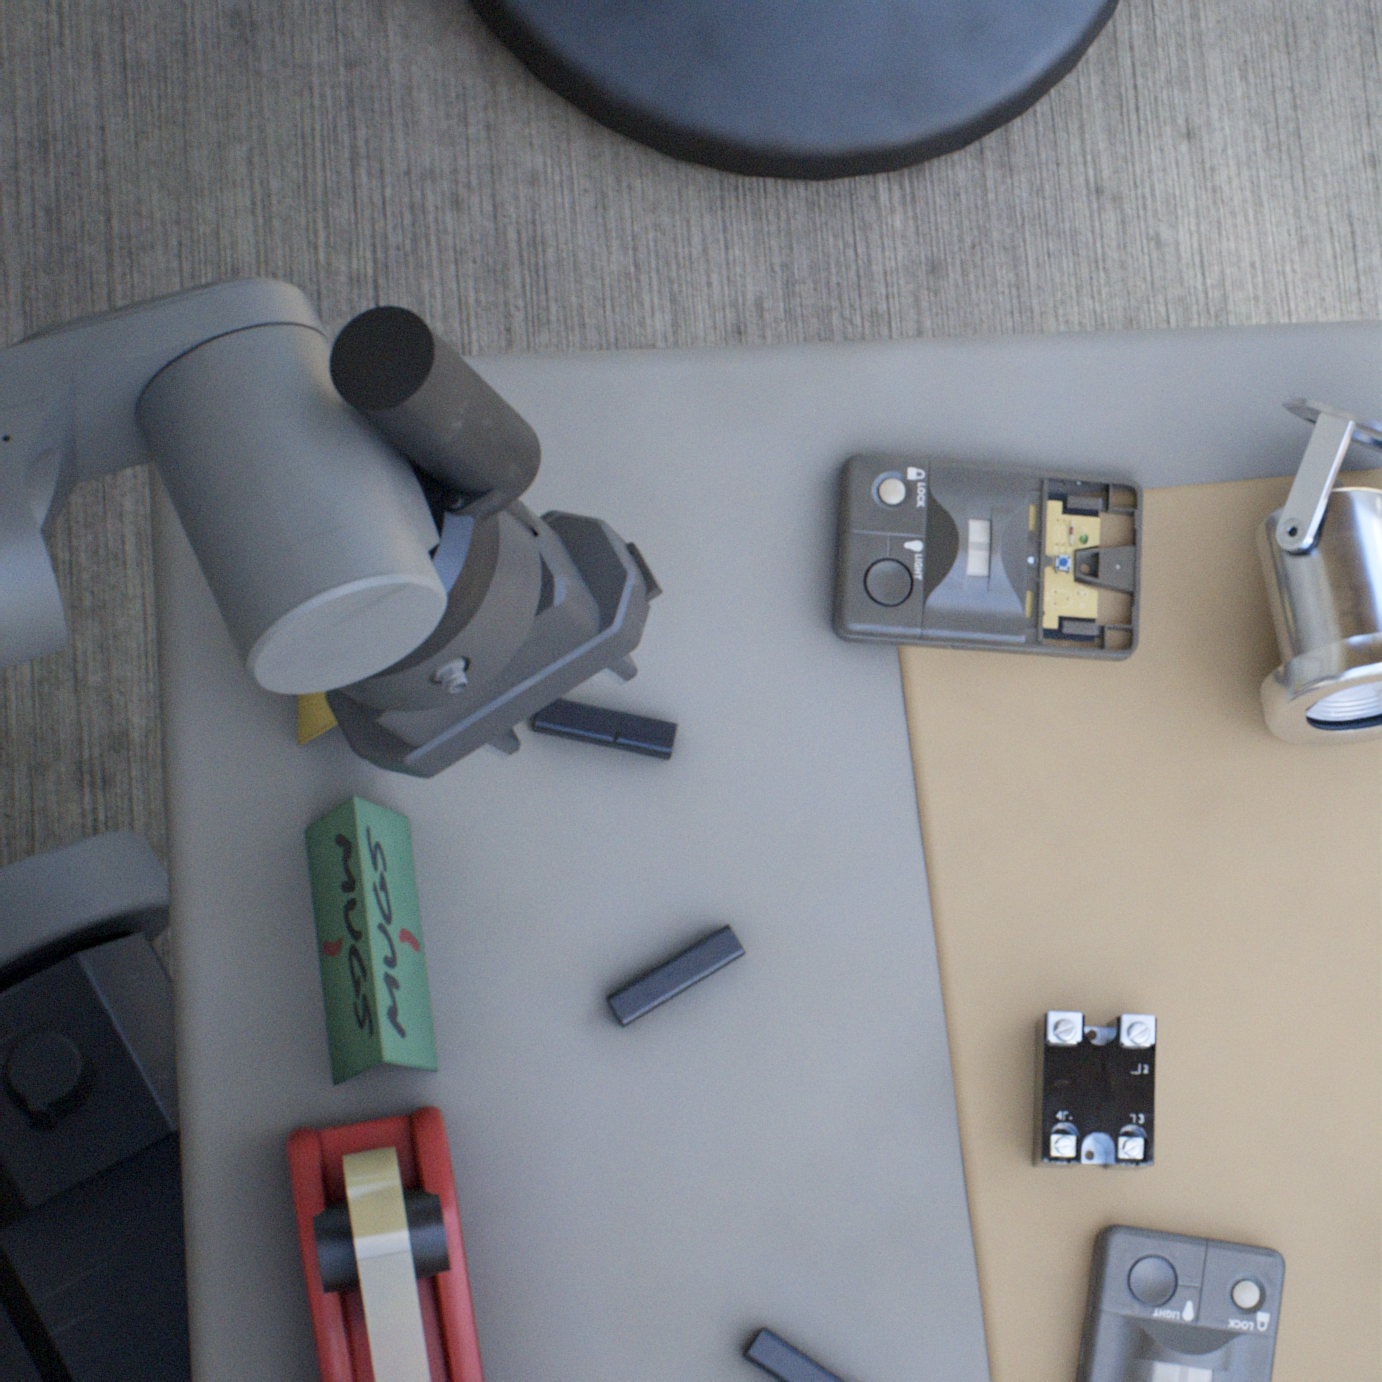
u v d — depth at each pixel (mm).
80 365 1099
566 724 1417
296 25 2234
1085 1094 1416
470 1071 1391
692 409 1468
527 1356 1372
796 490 1470
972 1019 1437
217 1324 1351
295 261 2201
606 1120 1398
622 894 1418
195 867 1386
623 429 1460
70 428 1118
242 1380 1348
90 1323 1859
